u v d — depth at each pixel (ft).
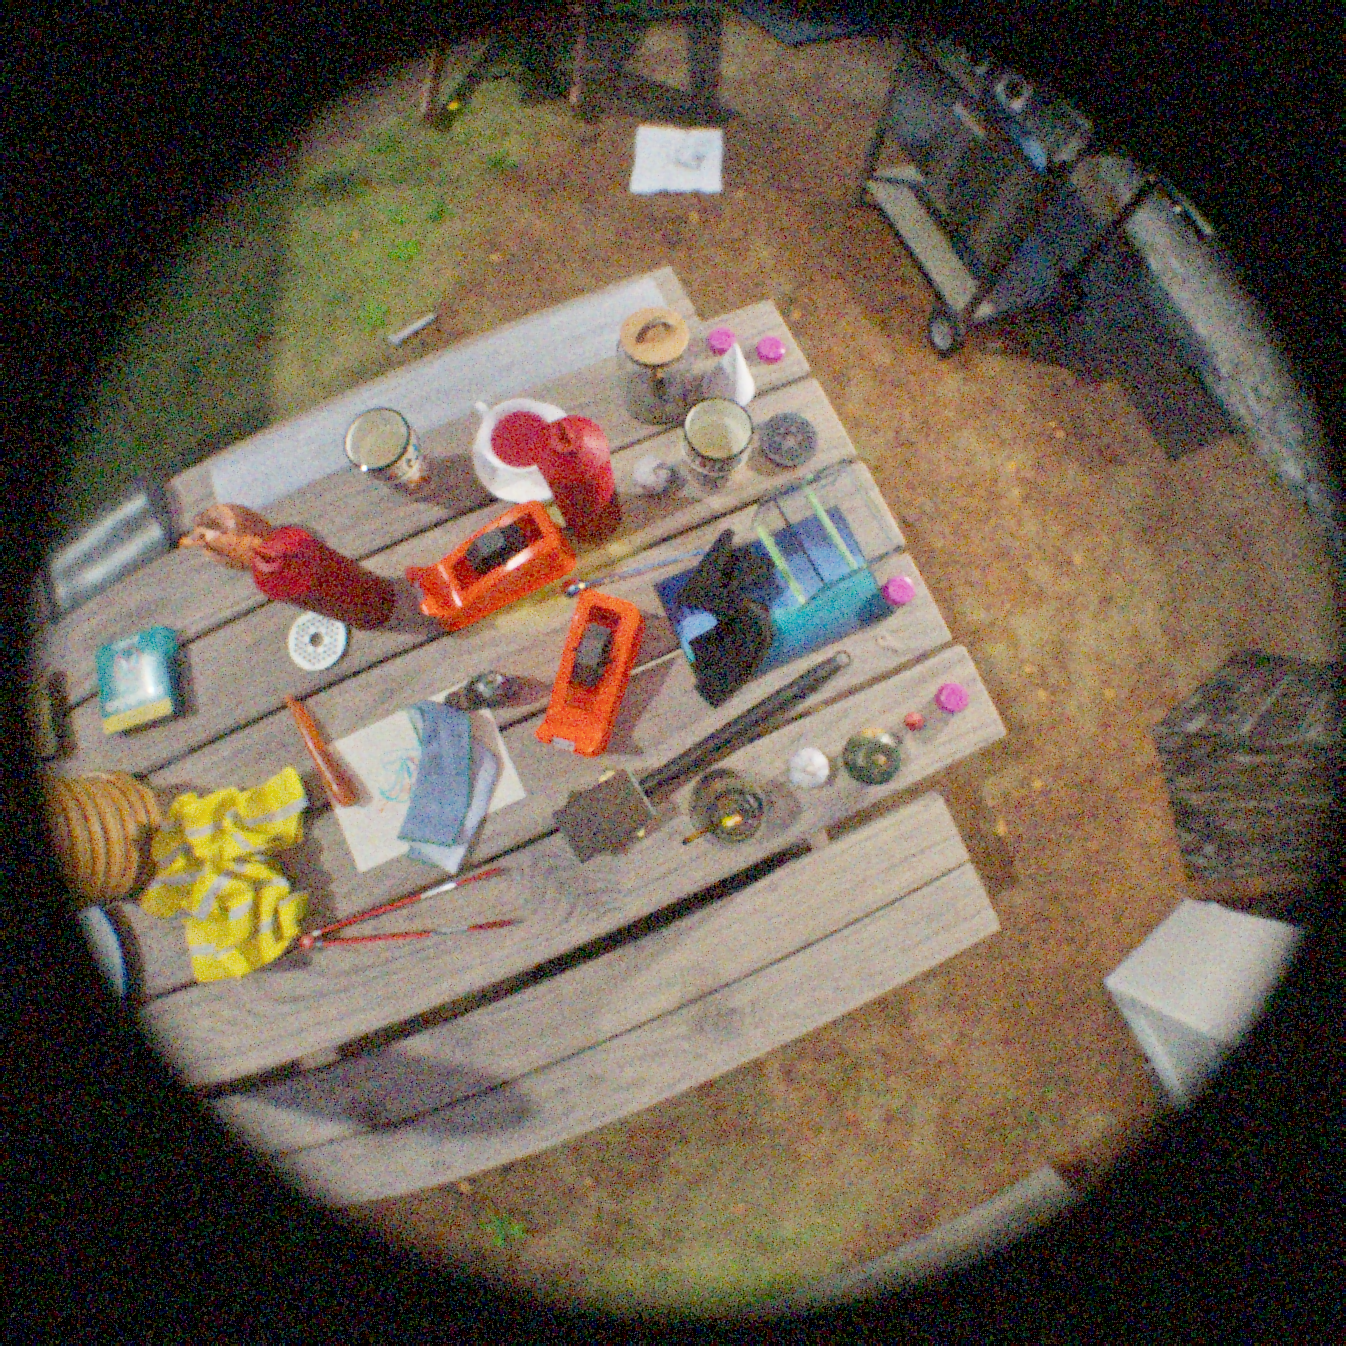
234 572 2.491
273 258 5.408
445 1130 3.077
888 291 5.582
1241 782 4.275
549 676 2.481
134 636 2.332
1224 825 4.451
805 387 2.728
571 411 2.662
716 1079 4.471
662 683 2.498
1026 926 4.740
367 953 2.284
